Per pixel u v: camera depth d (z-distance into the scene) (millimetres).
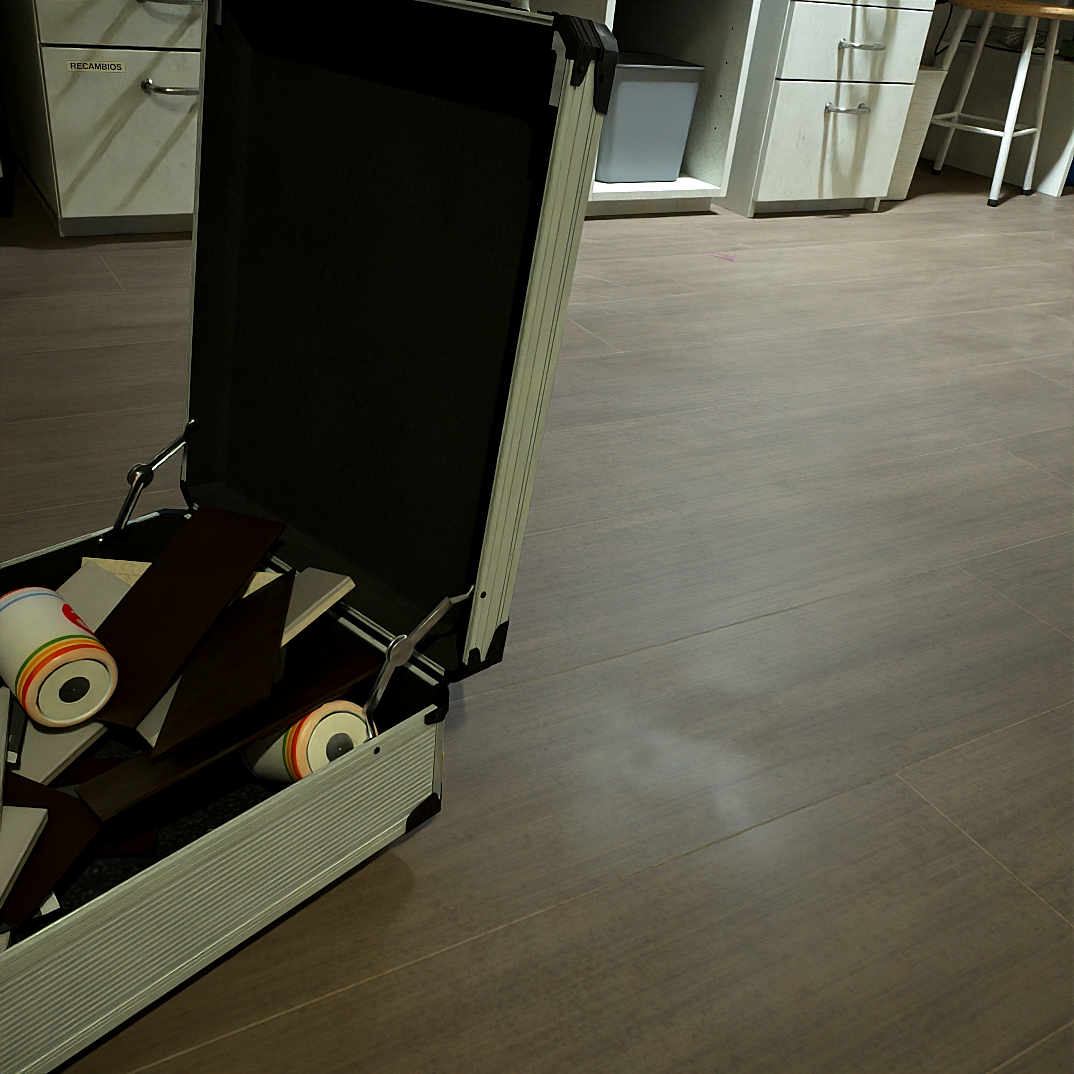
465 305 623
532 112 564
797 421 1382
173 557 728
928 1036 615
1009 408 1497
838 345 1660
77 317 1451
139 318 1470
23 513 1007
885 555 1099
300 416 745
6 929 532
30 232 1756
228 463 813
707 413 1376
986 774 818
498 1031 591
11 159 2121
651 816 745
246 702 561
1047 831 771
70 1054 518
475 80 584
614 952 644
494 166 588
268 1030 578
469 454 647
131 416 1206
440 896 667
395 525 704
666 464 1234
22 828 554
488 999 608
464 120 595
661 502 1151
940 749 838
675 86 2192
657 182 2295
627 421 1329
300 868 599
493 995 610
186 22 1642
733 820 749
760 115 2262
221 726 568
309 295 711
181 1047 565
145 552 798
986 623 1005
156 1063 556
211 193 722
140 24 1613
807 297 1868
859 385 1517
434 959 627
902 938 674
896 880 716
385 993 605
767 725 843
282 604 667
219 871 548
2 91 2069
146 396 1256
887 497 1216
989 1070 600
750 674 899
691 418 1357
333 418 722
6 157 2115
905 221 2472
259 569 747
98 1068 551
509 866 694
